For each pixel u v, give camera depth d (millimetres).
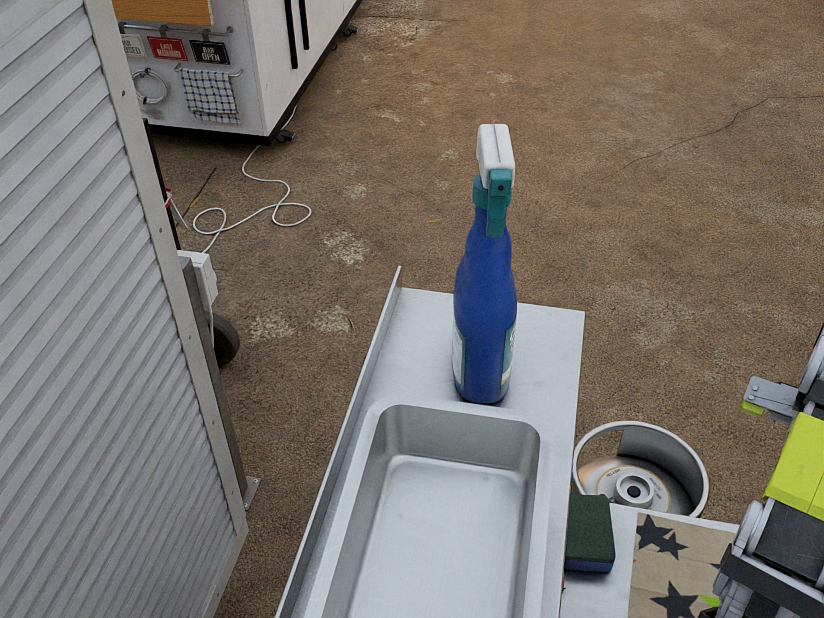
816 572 644
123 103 1008
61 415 974
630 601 1007
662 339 2535
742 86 3705
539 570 598
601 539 1036
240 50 3016
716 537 1070
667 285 2719
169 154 3361
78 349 991
